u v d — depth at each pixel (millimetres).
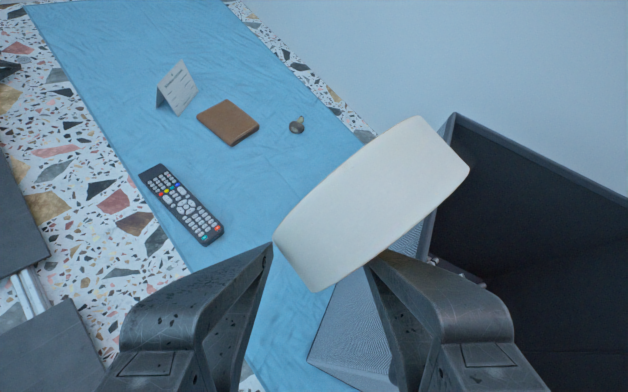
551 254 425
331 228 109
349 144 668
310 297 461
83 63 598
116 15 704
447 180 109
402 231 101
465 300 71
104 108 553
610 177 403
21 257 371
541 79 408
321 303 460
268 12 807
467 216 437
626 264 333
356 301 312
